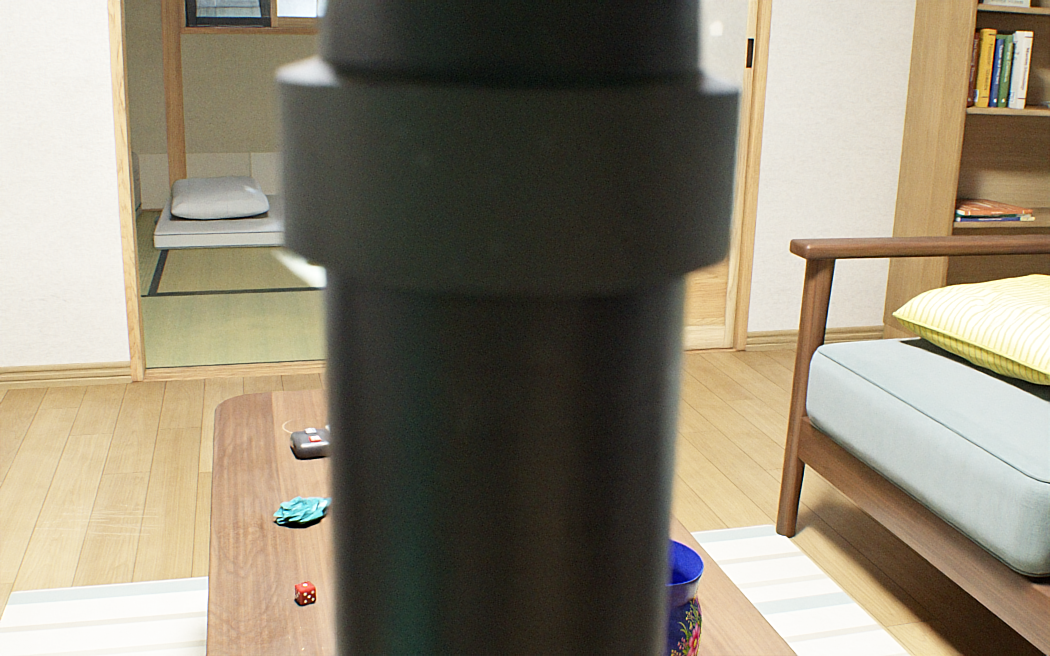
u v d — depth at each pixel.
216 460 1.322
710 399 2.877
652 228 0.070
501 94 0.065
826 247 1.922
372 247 0.069
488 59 0.067
